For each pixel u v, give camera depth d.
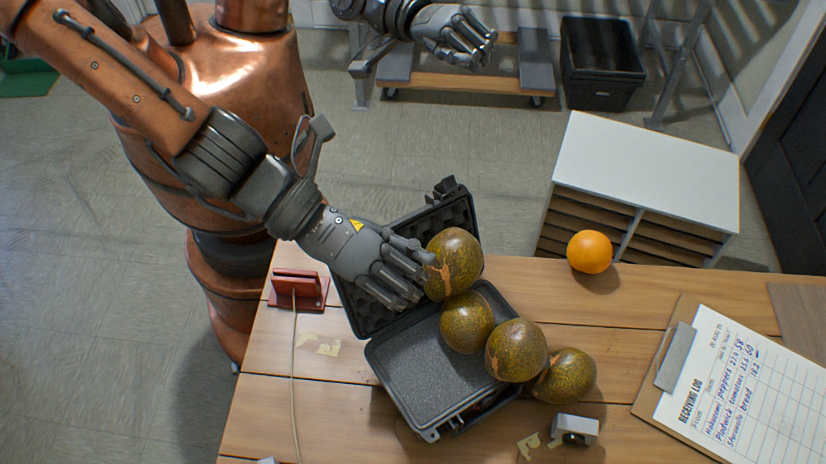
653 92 2.471
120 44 0.437
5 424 1.543
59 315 1.782
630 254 1.588
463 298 0.676
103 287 1.852
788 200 1.834
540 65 2.344
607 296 0.840
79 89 2.545
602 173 1.434
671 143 1.504
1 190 2.144
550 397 0.703
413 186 2.123
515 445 0.705
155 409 1.588
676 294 0.840
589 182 1.415
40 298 1.823
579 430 0.672
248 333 1.449
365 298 0.688
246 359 0.782
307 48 2.692
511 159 2.207
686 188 1.401
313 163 0.537
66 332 1.743
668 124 2.337
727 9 2.332
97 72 0.427
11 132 2.369
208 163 0.472
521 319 0.637
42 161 2.244
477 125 2.332
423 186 2.123
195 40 0.946
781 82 1.868
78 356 1.690
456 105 2.412
